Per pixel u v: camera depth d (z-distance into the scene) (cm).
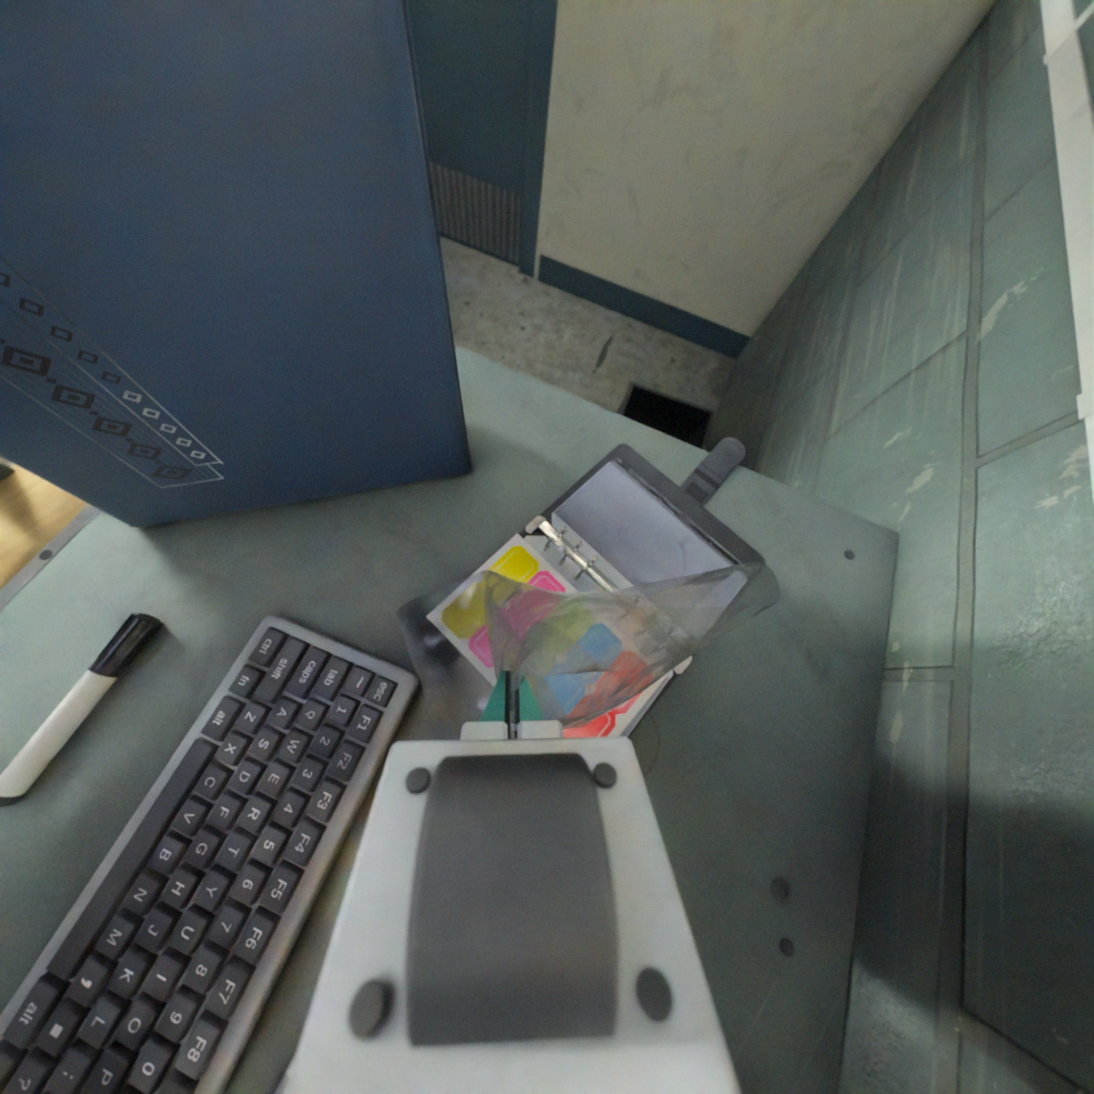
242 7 11.9
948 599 30.4
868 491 44.5
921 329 48.4
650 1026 5.9
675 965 6.5
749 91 90.4
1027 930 19.3
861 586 35.3
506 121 115.7
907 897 24.5
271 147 14.6
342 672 27.4
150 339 19.4
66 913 23.6
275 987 23.2
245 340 20.5
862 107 85.5
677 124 100.0
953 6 71.7
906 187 70.8
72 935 21.9
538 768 7.8
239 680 27.0
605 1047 5.7
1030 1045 17.8
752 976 25.0
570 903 5.9
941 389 40.8
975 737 24.8
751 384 110.4
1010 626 25.7
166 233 16.0
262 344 20.9
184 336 19.6
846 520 37.6
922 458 39.1
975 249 45.5
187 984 21.2
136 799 25.8
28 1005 20.8
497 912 5.8
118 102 12.9
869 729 30.9
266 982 21.8
